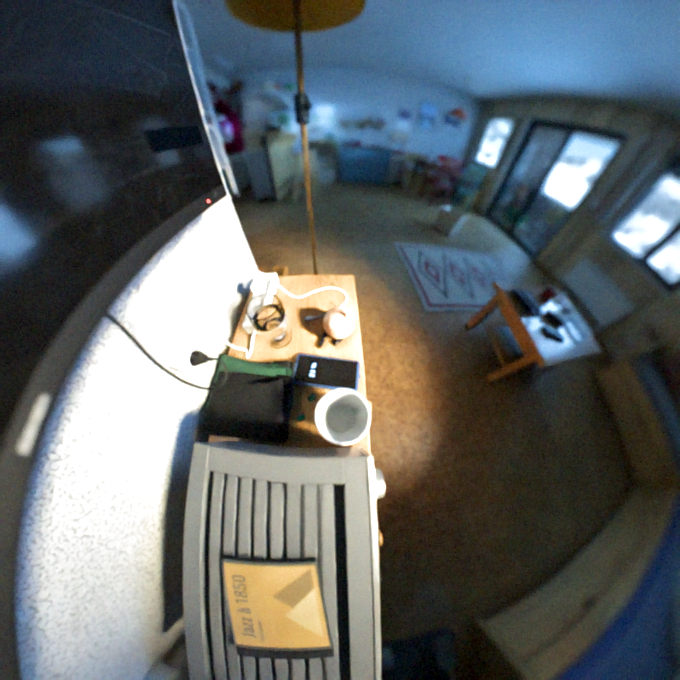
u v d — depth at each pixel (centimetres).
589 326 115.9
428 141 265.1
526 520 41.4
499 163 207.3
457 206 300.3
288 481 17.0
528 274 166.0
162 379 22.2
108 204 6.2
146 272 18.9
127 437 13.9
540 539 33.2
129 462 13.0
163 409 21.5
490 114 170.4
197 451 17.5
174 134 9.3
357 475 17.8
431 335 105.4
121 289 8.8
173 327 25.5
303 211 216.2
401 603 28.9
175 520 16.3
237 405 30.4
